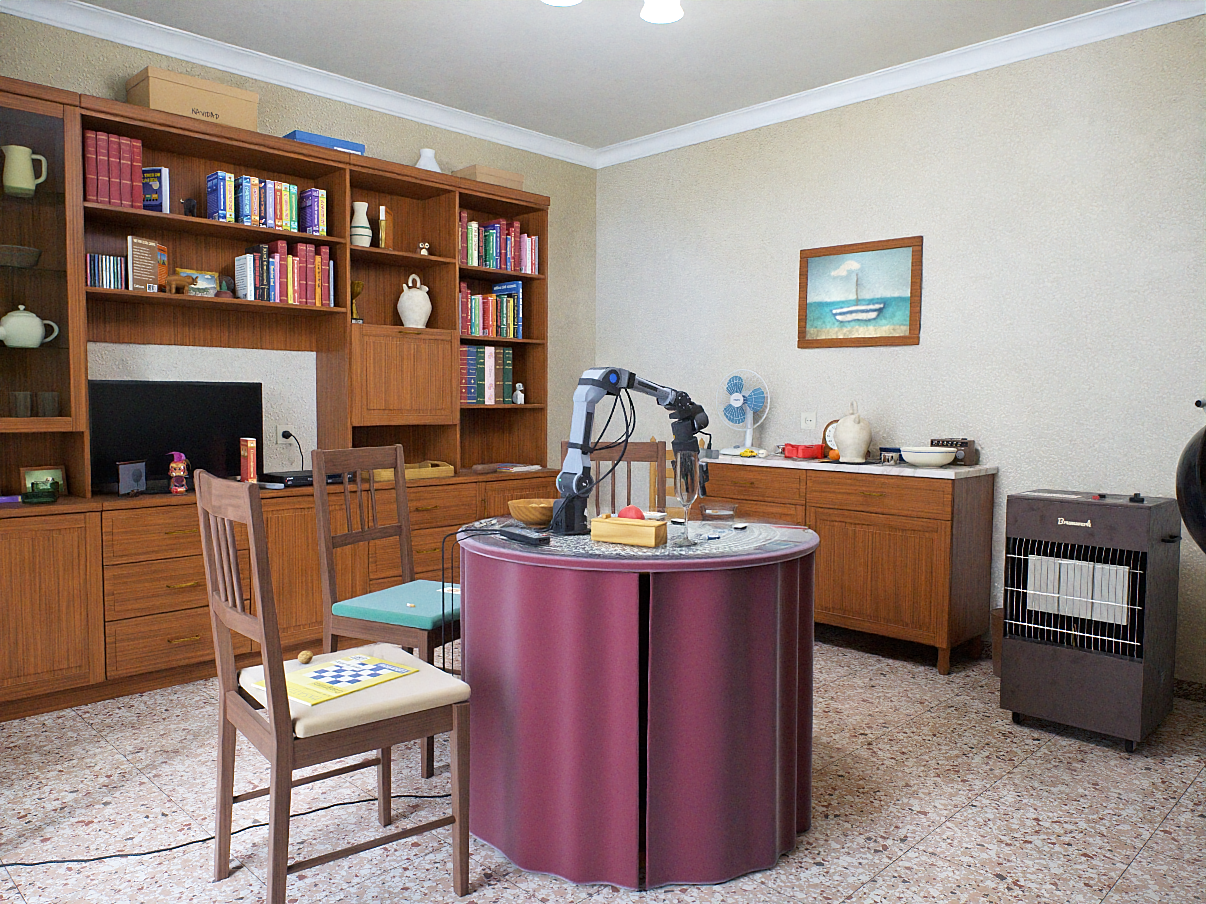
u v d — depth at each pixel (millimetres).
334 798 2387
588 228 5260
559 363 5145
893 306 3964
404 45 3656
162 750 2702
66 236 3060
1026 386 3587
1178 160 3183
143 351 3547
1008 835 2204
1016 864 2066
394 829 2218
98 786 2448
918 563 3504
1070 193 3443
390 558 3881
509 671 2035
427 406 4141
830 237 4194
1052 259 3499
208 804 2346
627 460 3378
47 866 2028
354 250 3905
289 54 3758
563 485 2249
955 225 3768
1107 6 3246
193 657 3303
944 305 3815
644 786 2404
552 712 1975
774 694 2018
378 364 3948
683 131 4746
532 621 1972
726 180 4611
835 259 4161
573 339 5215
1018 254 3590
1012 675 2927
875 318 4028
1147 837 2196
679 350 4880
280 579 3533
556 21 3416
